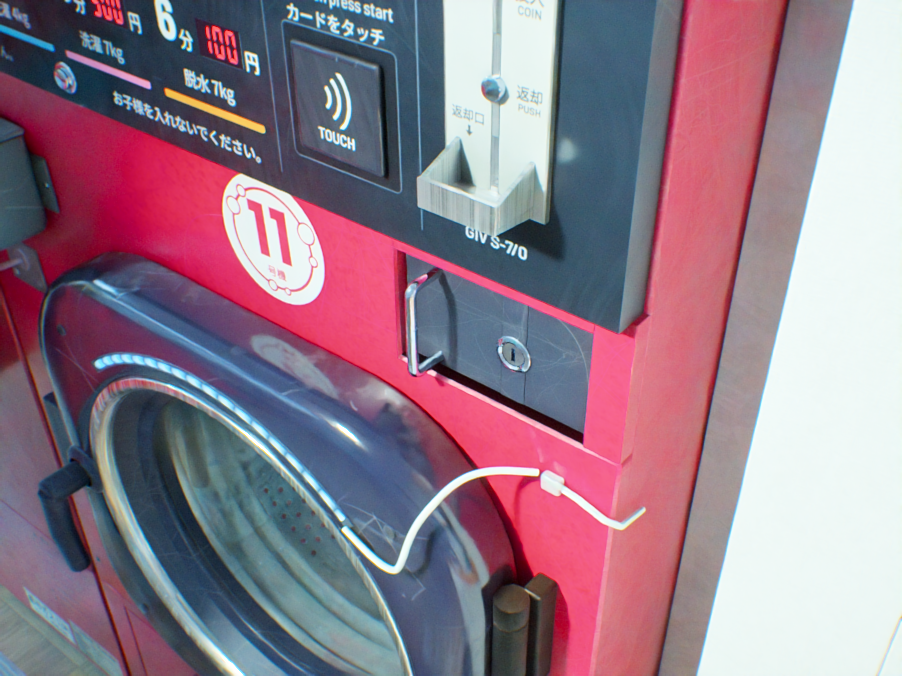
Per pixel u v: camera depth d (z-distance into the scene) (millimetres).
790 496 546
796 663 606
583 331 552
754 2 476
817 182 449
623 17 421
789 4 505
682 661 813
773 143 547
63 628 1517
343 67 533
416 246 574
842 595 557
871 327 467
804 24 505
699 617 774
